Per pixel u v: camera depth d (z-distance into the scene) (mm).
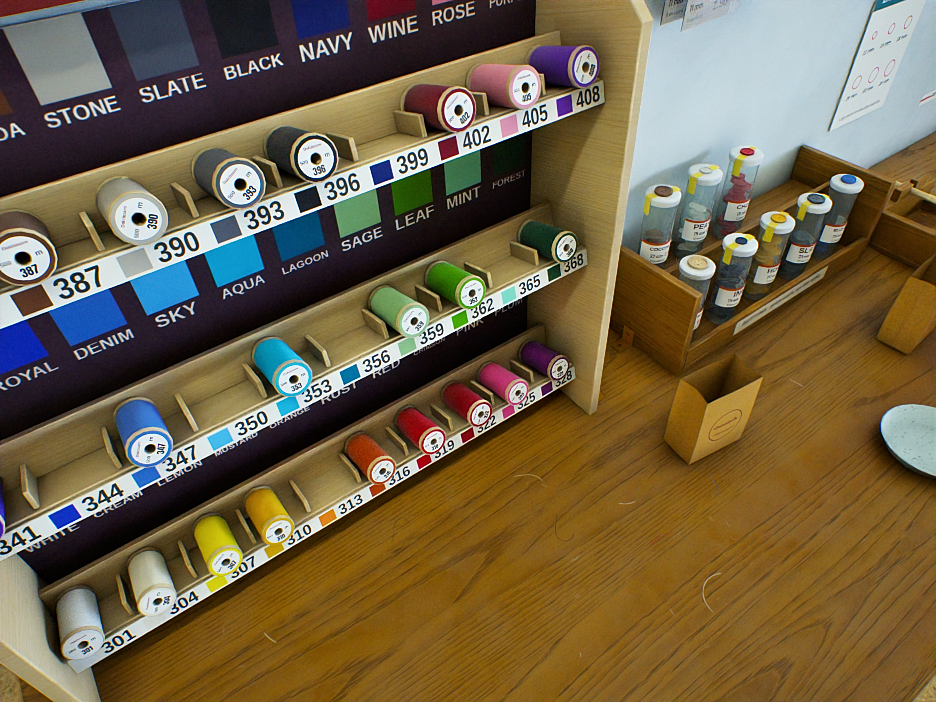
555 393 811
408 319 543
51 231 395
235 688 573
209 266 512
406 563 653
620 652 584
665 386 813
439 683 570
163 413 515
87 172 397
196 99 438
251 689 572
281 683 575
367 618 614
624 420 776
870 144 1129
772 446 741
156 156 412
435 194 607
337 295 567
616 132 545
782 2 764
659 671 571
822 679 561
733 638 589
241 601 631
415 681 572
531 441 758
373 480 637
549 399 804
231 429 500
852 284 943
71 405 508
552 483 716
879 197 917
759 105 856
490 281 602
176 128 441
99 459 485
